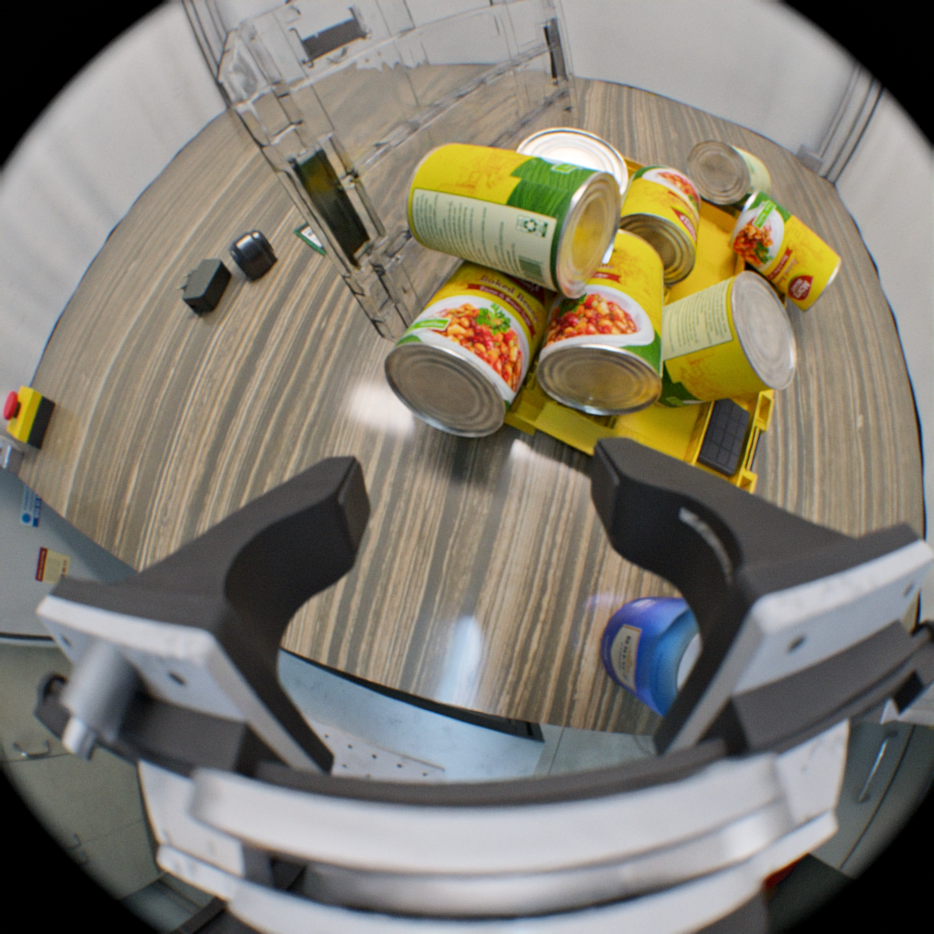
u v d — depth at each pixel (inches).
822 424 11.80
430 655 10.70
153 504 12.18
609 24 13.56
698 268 13.56
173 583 2.33
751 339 7.97
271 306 13.96
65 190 11.32
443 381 9.27
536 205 6.79
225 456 12.48
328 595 11.22
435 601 11.08
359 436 12.39
